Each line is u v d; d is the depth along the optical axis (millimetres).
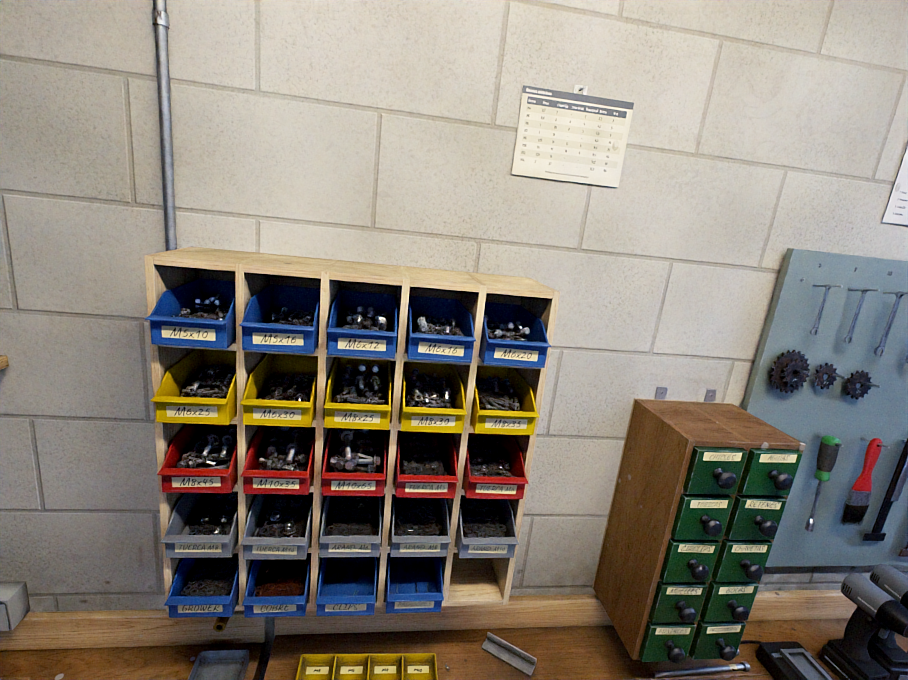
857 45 881
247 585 814
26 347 831
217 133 780
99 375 860
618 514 1053
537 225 893
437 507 967
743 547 904
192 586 833
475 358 767
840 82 896
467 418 795
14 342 826
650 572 923
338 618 1052
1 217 772
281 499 886
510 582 901
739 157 909
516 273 913
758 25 848
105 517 936
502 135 841
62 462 895
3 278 796
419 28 778
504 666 1029
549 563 1114
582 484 1066
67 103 742
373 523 882
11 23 705
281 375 895
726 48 851
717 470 843
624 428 1040
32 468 890
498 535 859
